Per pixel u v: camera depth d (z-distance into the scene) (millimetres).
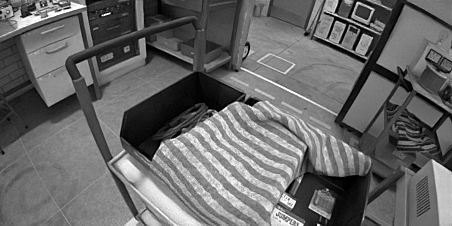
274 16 4289
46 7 1109
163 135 592
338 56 3257
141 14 1760
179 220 514
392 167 1352
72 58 387
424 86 946
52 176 1103
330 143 576
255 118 561
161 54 2384
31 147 1211
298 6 3881
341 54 3369
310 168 644
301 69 2606
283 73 2439
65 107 1549
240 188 460
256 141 560
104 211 1033
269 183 450
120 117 1564
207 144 510
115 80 1905
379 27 2829
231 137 561
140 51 1986
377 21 2803
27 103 1509
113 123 1508
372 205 1280
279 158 515
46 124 1385
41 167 1126
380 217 1213
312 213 569
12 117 1363
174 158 475
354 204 495
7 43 1194
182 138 512
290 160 495
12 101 1433
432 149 1110
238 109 576
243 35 2053
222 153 504
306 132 554
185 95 758
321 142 564
